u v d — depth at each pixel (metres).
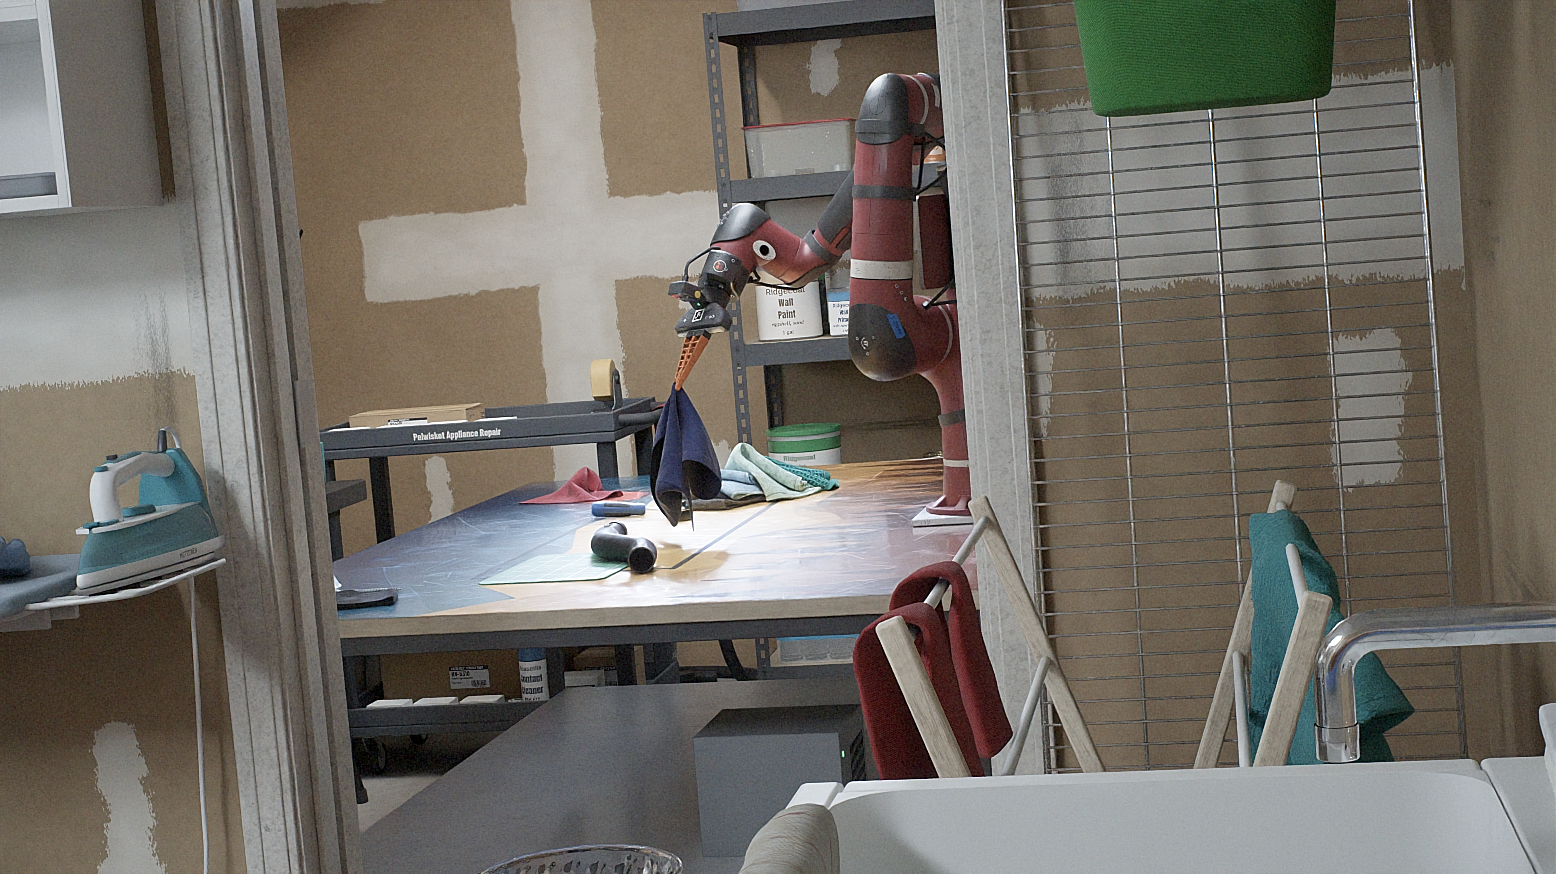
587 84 6.525
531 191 6.586
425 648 3.548
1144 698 2.666
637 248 6.549
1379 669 2.055
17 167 3.042
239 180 3.012
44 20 2.755
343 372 6.742
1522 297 2.245
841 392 6.491
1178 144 2.702
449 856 3.987
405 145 6.636
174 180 2.994
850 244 4.209
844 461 6.510
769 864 1.422
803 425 6.262
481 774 4.585
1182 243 2.796
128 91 2.940
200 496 2.953
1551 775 1.489
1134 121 2.790
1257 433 2.804
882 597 3.381
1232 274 2.789
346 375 6.741
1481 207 2.530
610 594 3.592
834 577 3.578
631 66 6.497
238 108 3.024
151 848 3.118
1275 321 2.786
